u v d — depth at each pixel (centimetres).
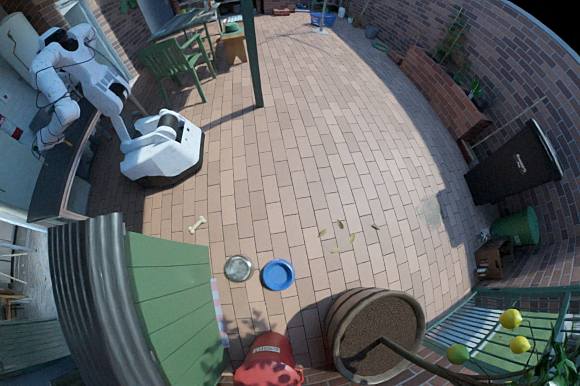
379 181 127.5
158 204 118.5
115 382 21.0
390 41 226.4
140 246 45.2
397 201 121.7
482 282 86.8
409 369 49.4
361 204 120.6
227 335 87.6
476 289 84.1
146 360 26.4
